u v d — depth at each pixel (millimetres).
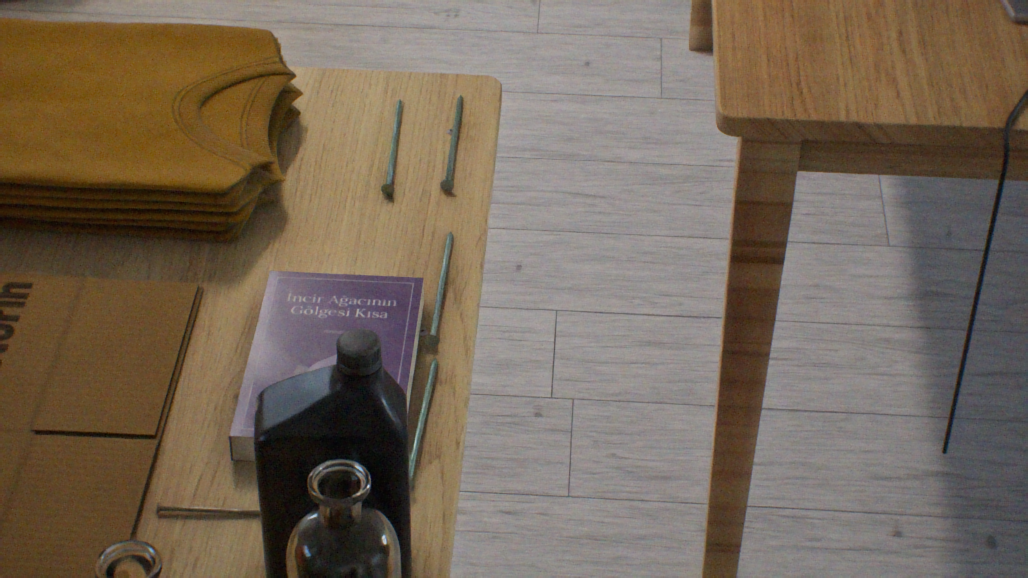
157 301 1711
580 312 2906
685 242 3040
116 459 1559
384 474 1369
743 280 2147
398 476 1371
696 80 3394
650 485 2628
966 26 2113
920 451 2687
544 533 2558
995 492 2628
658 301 2928
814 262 3006
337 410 1335
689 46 3463
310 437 1339
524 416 2729
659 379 2793
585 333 2869
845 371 2812
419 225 1813
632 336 2865
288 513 1386
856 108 1989
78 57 1915
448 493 1545
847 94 2009
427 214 1826
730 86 2018
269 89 1890
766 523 2577
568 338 2860
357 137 1921
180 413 1612
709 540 2416
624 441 2693
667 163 3202
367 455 1355
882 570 2516
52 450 1566
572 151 3225
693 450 2682
